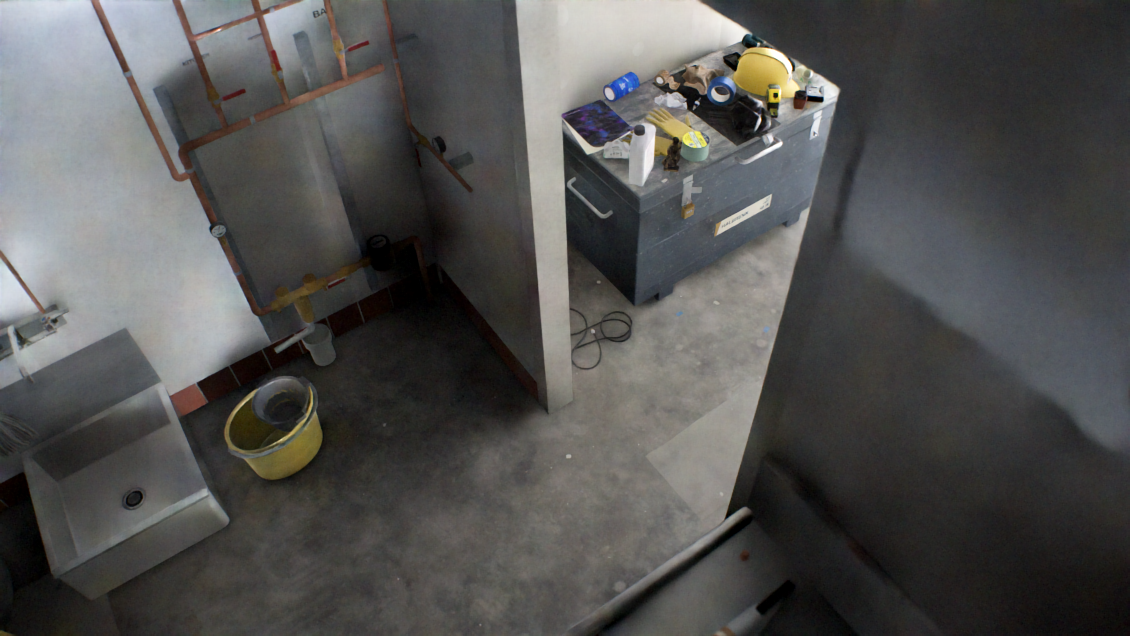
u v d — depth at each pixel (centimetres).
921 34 103.2
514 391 341.5
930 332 127.4
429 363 352.5
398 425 332.4
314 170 299.9
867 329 140.6
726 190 341.1
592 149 329.9
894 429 146.5
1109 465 107.4
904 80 109.2
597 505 306.3
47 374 284.0
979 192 107.0
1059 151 93.7
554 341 300.9
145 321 297.2
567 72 343.3
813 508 179.2
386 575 290.6
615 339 357.6
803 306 154.1
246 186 287.1
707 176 326.1
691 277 379.8
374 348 358.8
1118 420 103.0
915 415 139.7
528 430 328.9
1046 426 114.7
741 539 203.3
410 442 326.9
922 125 110.2
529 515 304.5
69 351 284.8
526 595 284.4
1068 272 100.3
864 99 117.5
